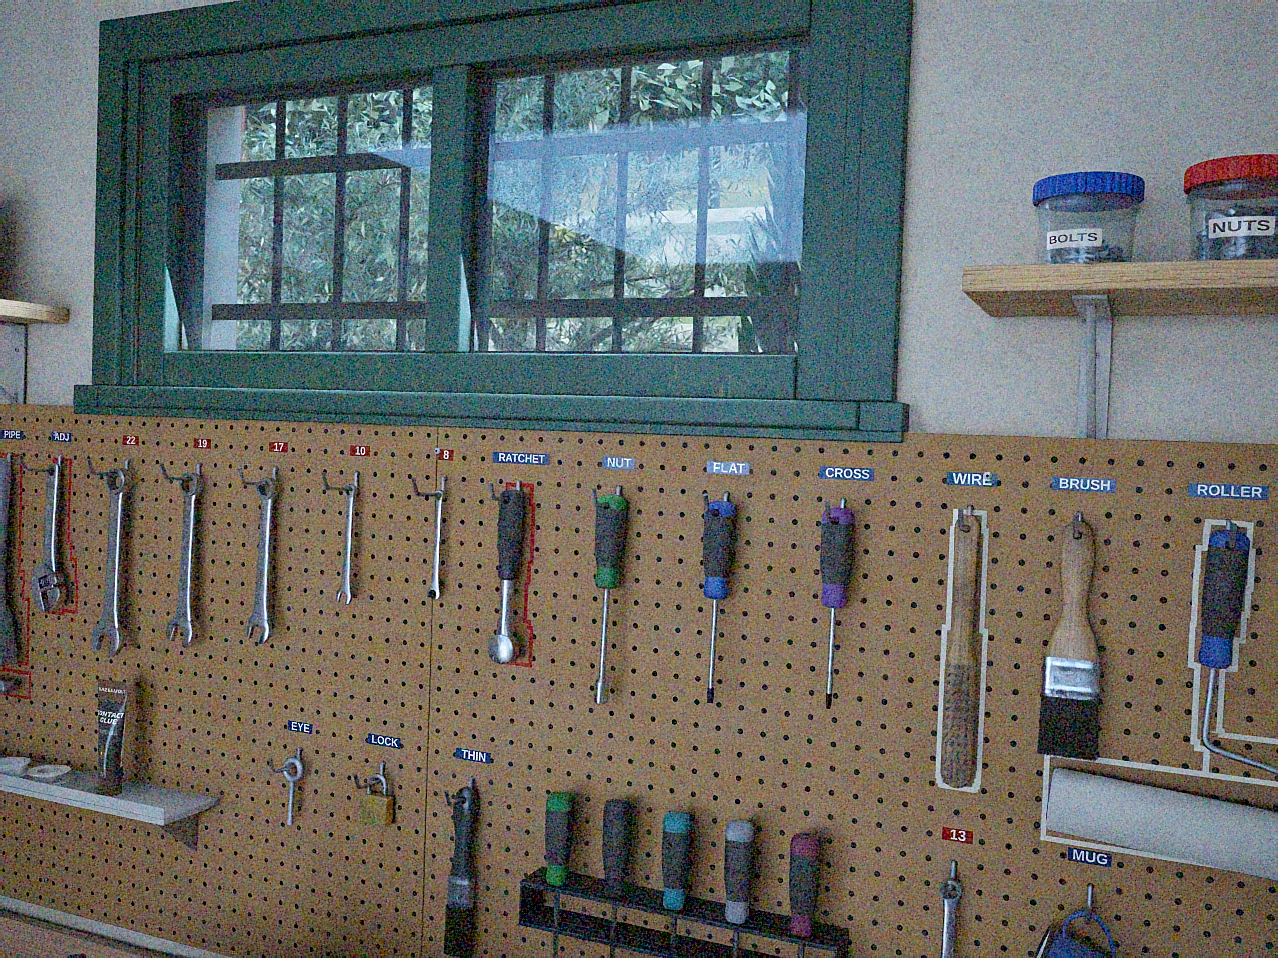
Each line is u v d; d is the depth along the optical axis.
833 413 1.207
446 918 1.382
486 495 1.383
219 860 1.554
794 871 1.185
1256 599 1.063
